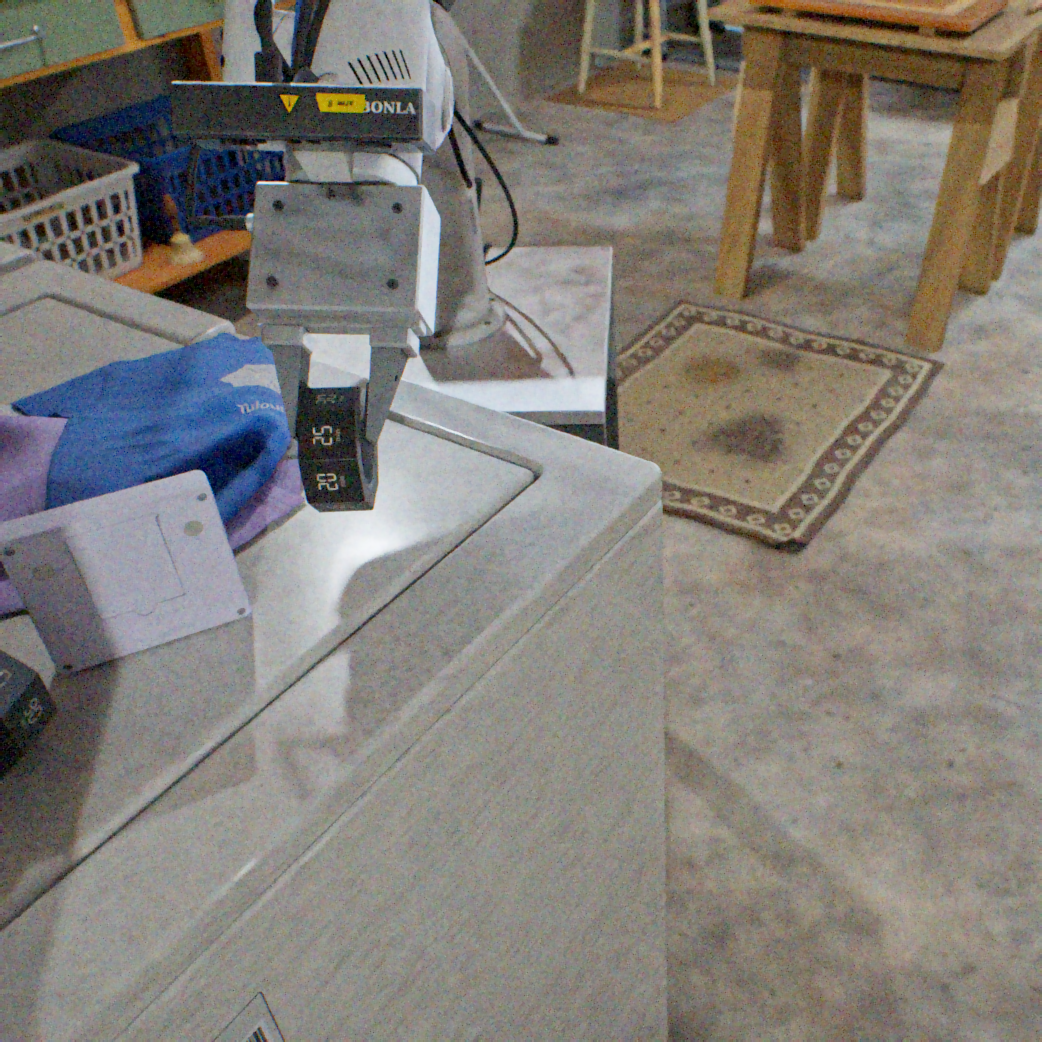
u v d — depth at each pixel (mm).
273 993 551
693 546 2136
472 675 618
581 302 1209
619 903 961
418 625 627
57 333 905
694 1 5181
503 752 681
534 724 705
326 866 555
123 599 586
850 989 1419
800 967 1444
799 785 1678
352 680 593
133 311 936
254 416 737
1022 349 2745
